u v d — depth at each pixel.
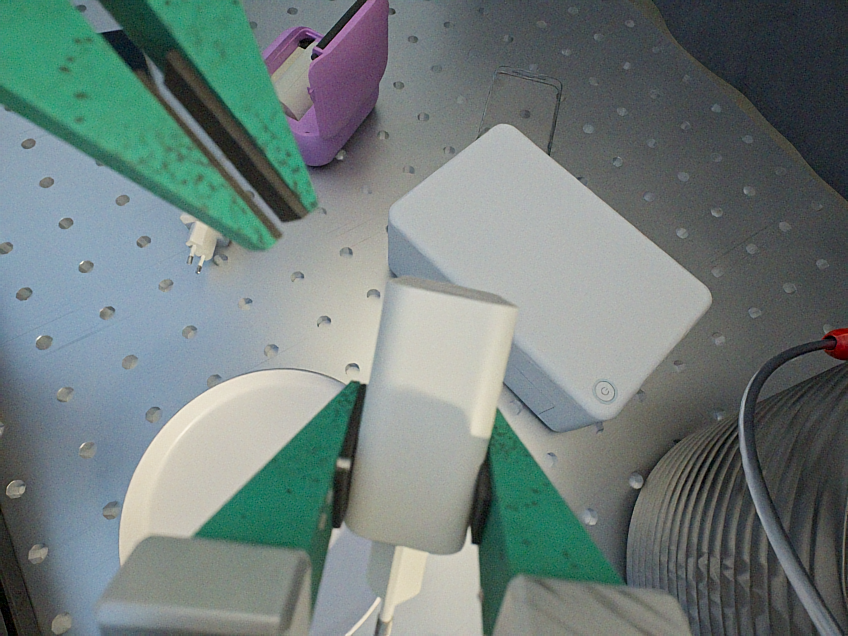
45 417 0.354
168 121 0.070
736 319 0.430
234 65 0.073
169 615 0.056
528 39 0.537
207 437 0.349
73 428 0.353
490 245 0.329
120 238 0.410
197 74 0.073
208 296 0.398
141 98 0.067
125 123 0.067
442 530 0.093
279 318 0.396
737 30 0.498
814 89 0.469
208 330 0.387
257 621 0.056
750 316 0.432
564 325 0.312
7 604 0.299
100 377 0.367
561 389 0.304
